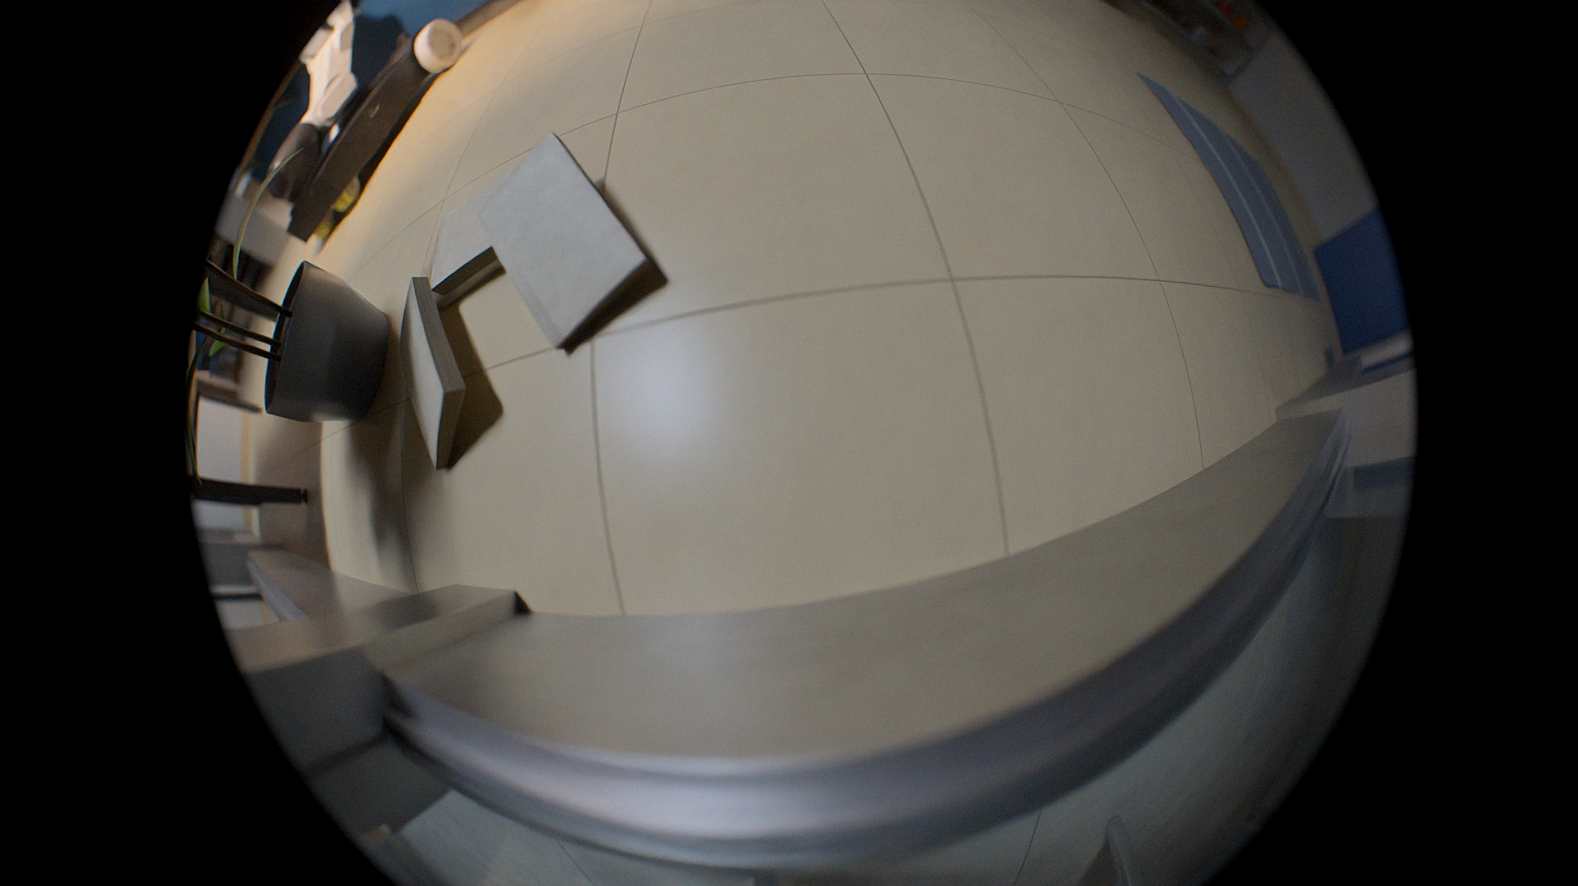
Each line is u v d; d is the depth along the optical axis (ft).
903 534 0.821
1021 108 1.033
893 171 0.961
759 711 0.387
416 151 1.112
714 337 0.887
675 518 0.828
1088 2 1.542
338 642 0.204
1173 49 1.676
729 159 0.969
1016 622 0.478
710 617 0.763
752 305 0.898
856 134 0.984
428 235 0.977
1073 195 0.966
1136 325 0.898
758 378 0.872
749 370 0.875
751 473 0.842
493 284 0.924
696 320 0.893
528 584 0.798
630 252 0.804
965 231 0.931
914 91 1.027
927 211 0.939
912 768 0.277
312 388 0.502
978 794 0.233
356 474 0.830
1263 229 1.029
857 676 0.446
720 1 1.178
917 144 0.980
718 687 0.455
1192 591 0.311
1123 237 0.947
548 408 0.865
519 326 0.899
